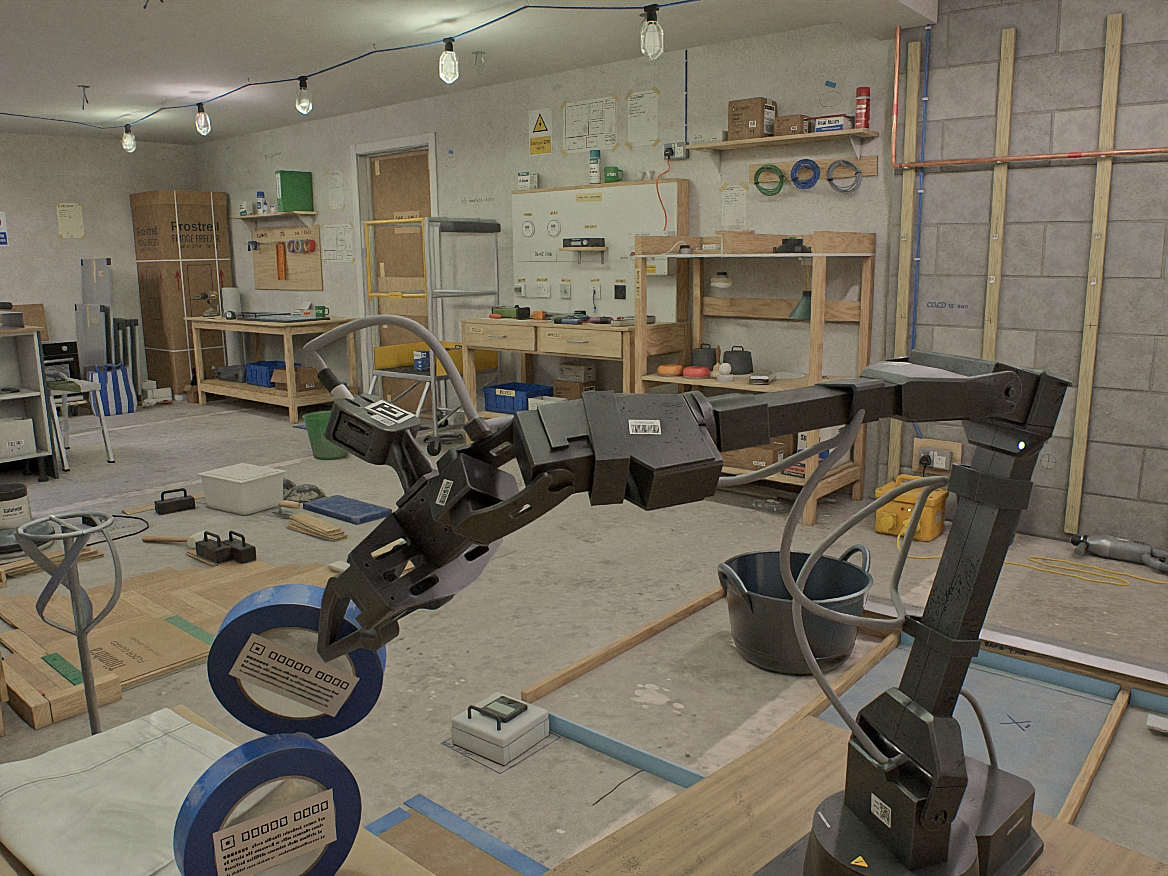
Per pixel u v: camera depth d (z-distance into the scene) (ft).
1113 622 9.684
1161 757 7.010
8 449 16.171
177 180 27.197
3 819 2.164
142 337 26.981
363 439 1.831
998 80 12.044
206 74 17.083
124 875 1.999
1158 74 10.810
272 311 25.935
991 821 2.391
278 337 25.942
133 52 15.071
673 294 16.183
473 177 19.671
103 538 13.078
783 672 8.595
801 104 14.489
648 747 7.389
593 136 17.336
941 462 13.230
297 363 24.173
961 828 2.223
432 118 20.227
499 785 6.871
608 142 17.132
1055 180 11.783
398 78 17.981
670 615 9.810
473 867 5.911
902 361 2.143
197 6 12.466
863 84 13.773
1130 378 11.582
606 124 17.086
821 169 14.392
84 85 17.703
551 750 7.361
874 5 11.536
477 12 13.192
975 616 2.079
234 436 20.716
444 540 1.829
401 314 22.623
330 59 16.109
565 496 1.742
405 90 19.295
